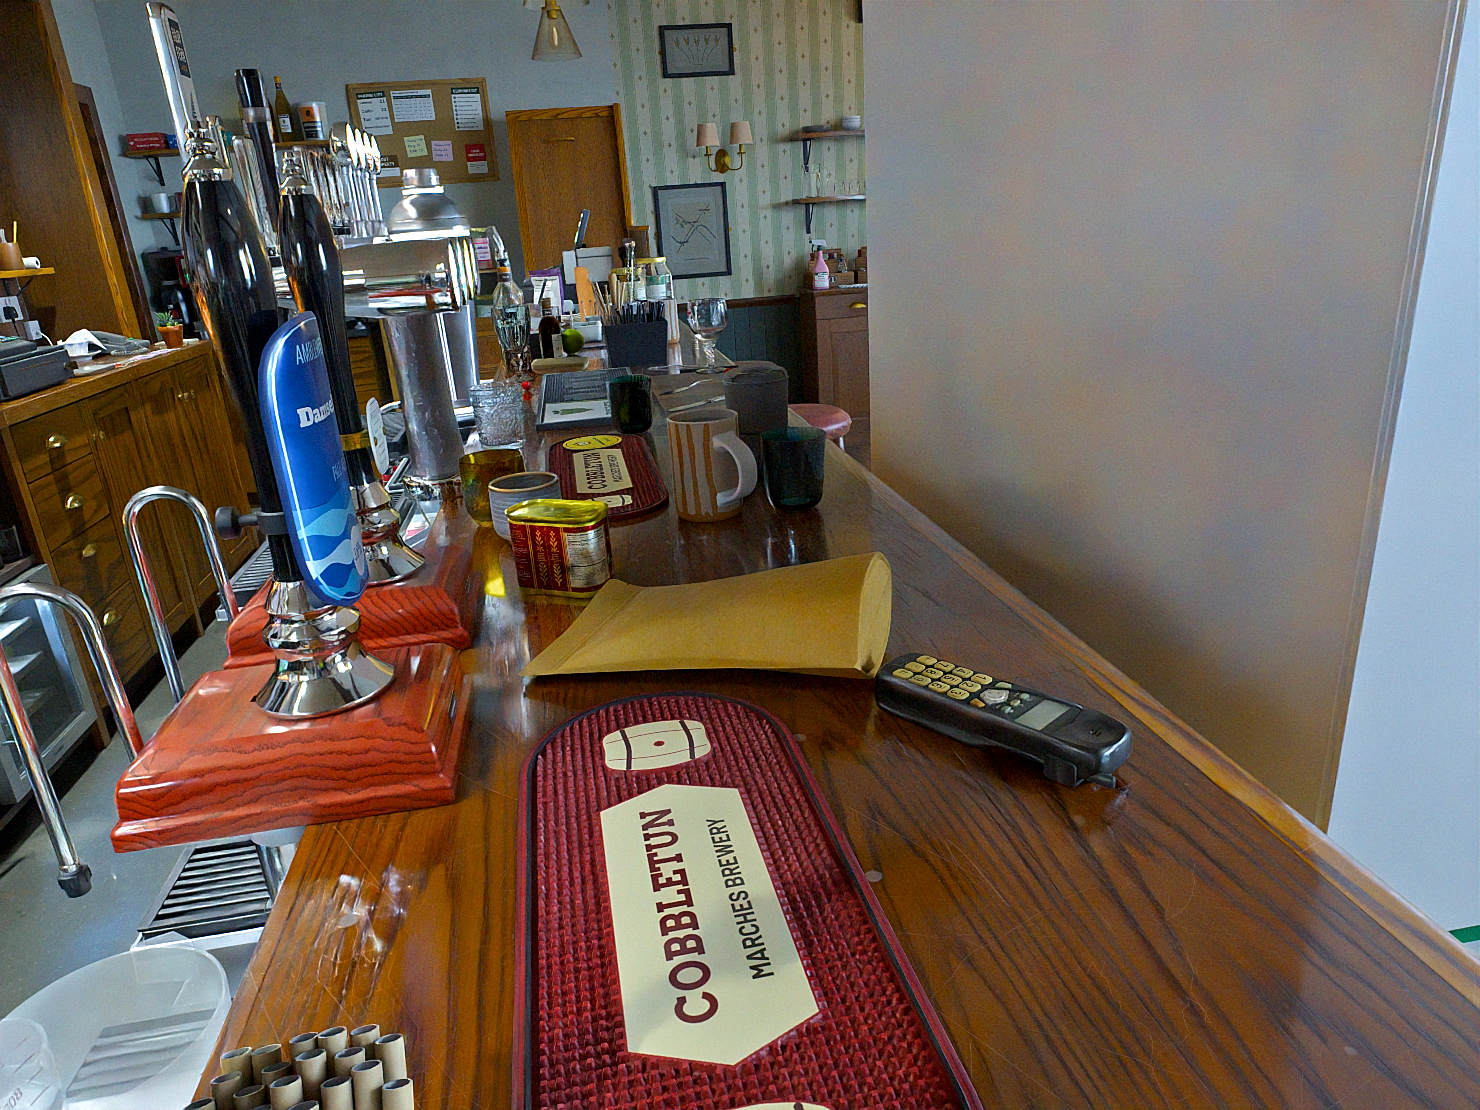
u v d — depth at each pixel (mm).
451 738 666
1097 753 576
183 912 923
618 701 720
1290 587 766
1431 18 586
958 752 640
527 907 509
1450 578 704
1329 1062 399
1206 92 797
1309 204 700
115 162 4828
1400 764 755
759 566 998
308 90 5081
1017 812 574
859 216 5778
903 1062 408
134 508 836
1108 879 513
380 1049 205
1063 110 1027
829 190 5700
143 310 4902
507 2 5107
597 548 934
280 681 637
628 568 1018
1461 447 669
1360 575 698
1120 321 965
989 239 1247
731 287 5785
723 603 765
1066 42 1005
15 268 3541
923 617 850
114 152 4830
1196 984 443
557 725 693
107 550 3018
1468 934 840
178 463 3638
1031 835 553
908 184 1520
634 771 630
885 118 1592
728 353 5910
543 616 909
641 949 476
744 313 5848
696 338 2857
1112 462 1011
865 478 1289
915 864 535
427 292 1121
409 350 1265
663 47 5285
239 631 816
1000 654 772
